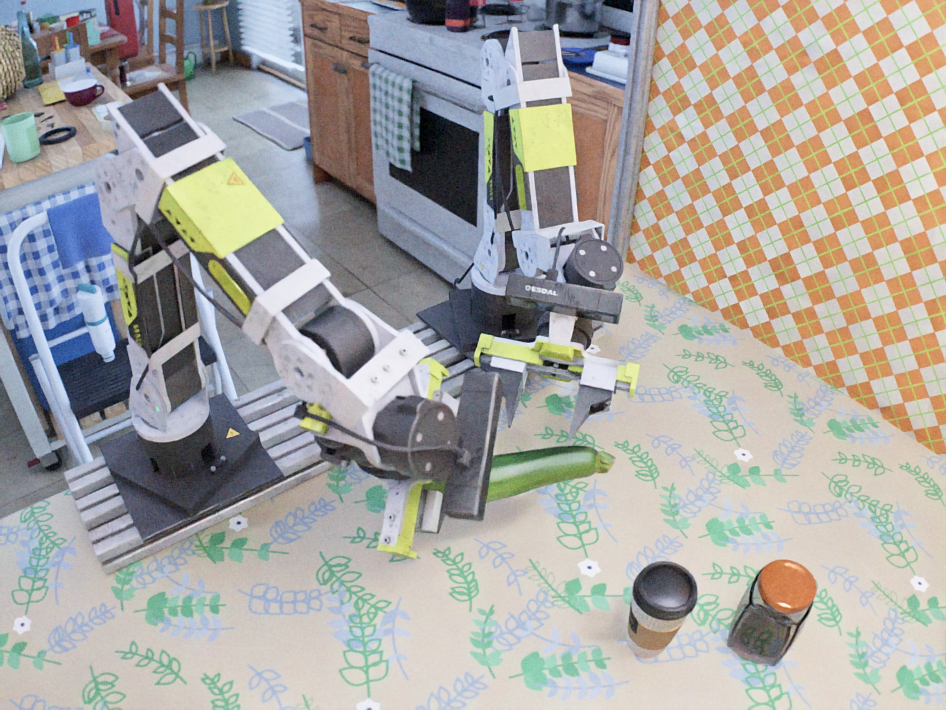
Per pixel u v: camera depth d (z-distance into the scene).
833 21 0.856
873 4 0.799
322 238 3.013
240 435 0.895
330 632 0.748
